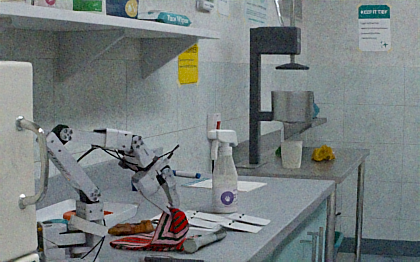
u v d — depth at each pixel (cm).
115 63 197.4
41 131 88.9
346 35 435.3
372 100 433.0
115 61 197.3
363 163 356.0
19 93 90.0
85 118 182.4
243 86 315.2
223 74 288.1
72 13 133.0
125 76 203.7
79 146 179.9
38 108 161.0
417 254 429.3
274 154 337.3
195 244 124.6
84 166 181.8
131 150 123.3
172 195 125.0
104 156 193.1
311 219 188.2
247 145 316.6
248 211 163.3
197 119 261.3
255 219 152.0
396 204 432.6
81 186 113.0
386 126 431.1
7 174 87.9
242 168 289.7
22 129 91.0
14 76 88.7
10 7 113.4
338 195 446.0
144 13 194.8
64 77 168.2
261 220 151.8
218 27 280.3
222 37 285.4
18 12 115.8
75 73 167.9
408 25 420.4
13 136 89.0
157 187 122.4
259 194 185.7
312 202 175.8
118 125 200.6
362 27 431.0
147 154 119.8
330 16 437.9
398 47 424.0
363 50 432.1
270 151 349.6
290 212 161.9
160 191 190.0
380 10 425.8
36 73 159.5
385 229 436.4
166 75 232.3
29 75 92.0
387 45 426.3
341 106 440.5
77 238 114.2
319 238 182.5
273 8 362.0
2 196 86.9
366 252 441.5
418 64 420.3
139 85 213.0
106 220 142.1
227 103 294.3
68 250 117.4
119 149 116.8
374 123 433.7
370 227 439.9
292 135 389.9
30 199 90.1
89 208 114.0
